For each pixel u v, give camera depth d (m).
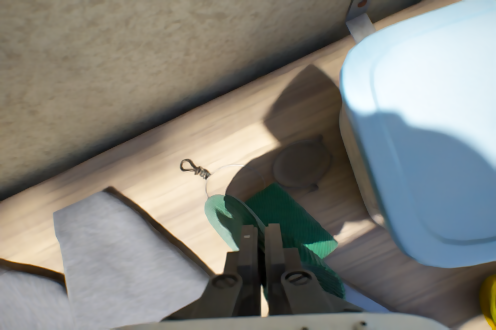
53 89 0.208
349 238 0.280
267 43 0.276
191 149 0.298
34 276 0.287
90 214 0.289
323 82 0.295
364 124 0.185
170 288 0.264
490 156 0.180
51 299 0.278
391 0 0.302
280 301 0.120
